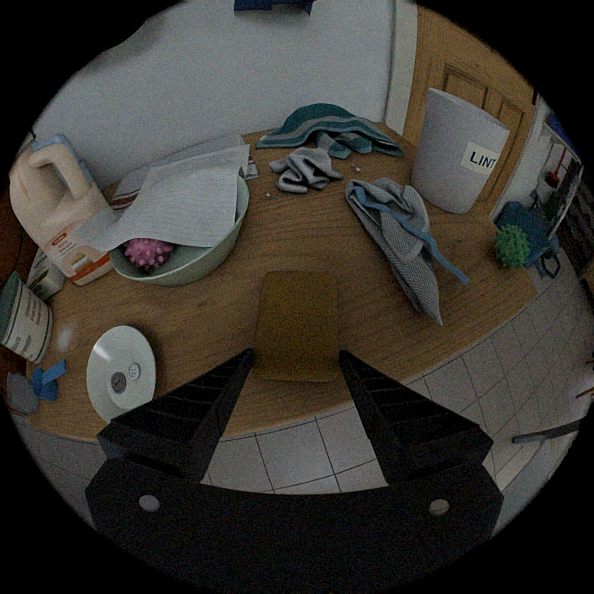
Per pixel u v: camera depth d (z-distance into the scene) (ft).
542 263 3.082
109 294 0.779
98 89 0.601
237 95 1.150
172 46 0.628
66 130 0.679
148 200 0.727
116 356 0.636
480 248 0.840
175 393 0.335
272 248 0.848
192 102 1.081
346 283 0.767
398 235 0.740
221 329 0.700
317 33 0.806
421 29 0.656
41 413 0.462
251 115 1.321
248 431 0.555
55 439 1.680
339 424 2.221
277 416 0.572
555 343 2.295
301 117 1.267
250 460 2.036
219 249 0.682
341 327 0.693
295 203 0.970
